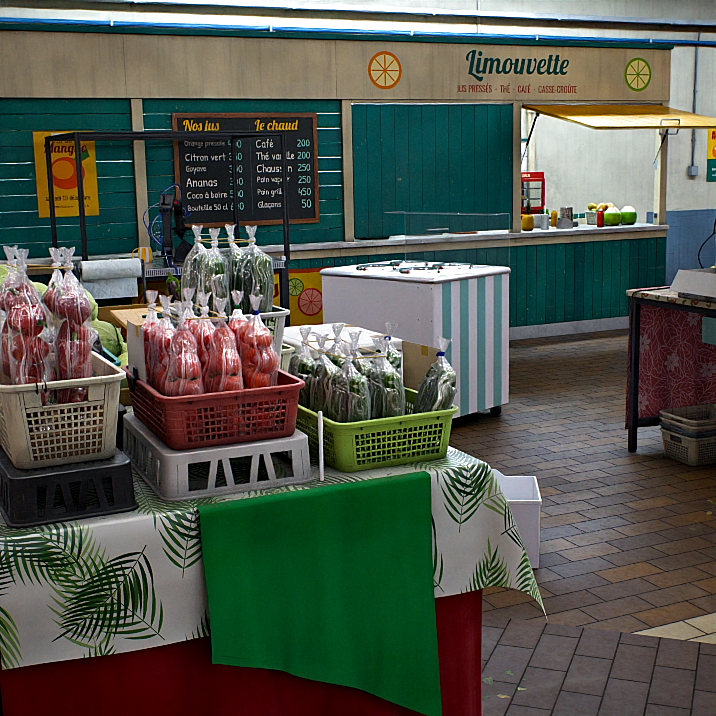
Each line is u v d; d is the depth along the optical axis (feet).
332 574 7.354
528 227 30.755
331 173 27.754
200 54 25.757
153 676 6.993
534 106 29.602
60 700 6.799
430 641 7.718
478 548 7.880
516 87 29.514
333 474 7.660
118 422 8.389
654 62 31.309
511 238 30.173
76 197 25.165
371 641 7.461
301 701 7.546
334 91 27.320
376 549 7.489
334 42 27.122
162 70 25.439
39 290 11.031
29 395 6.682
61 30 24.273
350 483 7.413
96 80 24.845
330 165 27.709
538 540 13.526
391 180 28.419
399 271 20.625
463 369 20.510
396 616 7.565
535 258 30.662
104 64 24.865
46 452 6.828
